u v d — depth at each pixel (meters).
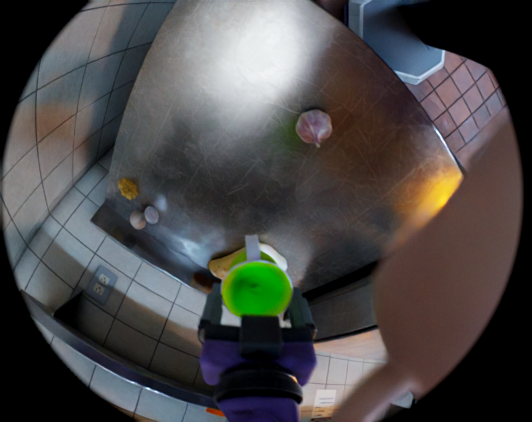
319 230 0.545
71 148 0.526
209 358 0.149
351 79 0.317
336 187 0.457
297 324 0.211
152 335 0.581
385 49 0.737
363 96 0.330
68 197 0.630
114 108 0.661
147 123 0.439
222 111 0.398
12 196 0.299
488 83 0.761
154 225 0.672
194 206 0.574
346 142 0.391
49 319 0.240
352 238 0.543
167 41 0.318
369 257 0.579
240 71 0.344
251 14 0.275
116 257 0.656
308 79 0.333
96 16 0.257
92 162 0.742
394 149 0.375
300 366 0.149
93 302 0.520
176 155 0.481
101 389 0.348
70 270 0.520
